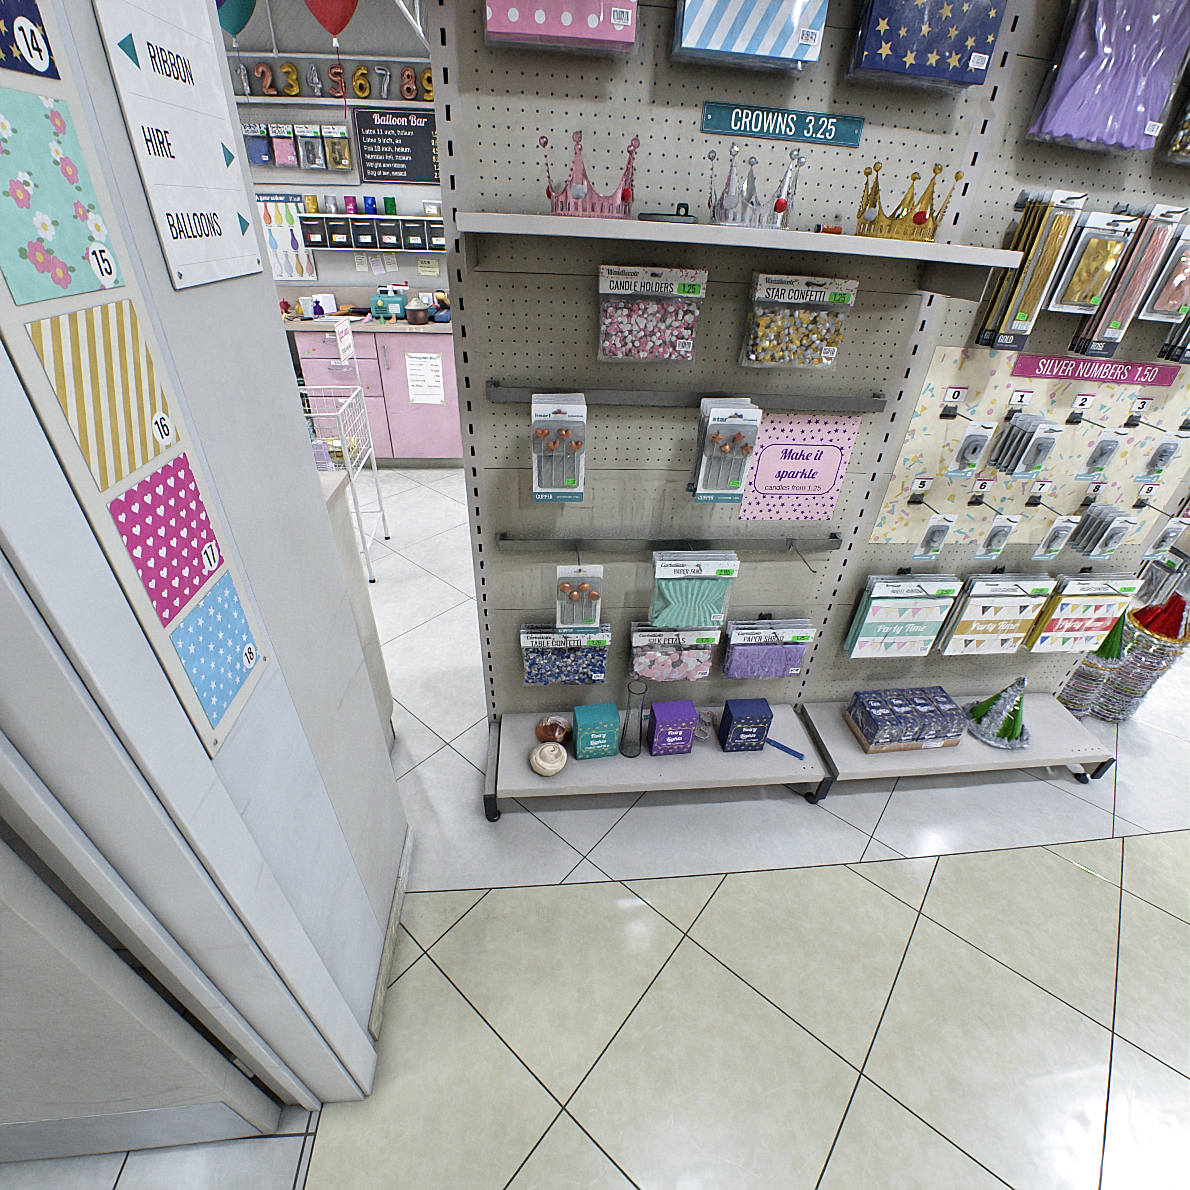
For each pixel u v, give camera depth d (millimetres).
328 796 954
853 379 1236
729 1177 1002
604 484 1328
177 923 636
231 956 690
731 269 1091
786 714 1784
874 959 1337
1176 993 1275
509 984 1262
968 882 1509
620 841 1577
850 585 1567
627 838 1586
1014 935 1391
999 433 1340
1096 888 1500
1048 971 1319
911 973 1312
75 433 420
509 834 1578
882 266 1109
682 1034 1195
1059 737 1744
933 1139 1052
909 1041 1194
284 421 806
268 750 746
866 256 1096
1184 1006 1251
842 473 1366
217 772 625
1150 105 917
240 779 674
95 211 433
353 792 1081
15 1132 849
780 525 1435
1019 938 1385
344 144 3075
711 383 1274
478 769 1761
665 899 1444
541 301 1094
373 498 3341
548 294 1088
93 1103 818
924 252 869
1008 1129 1064
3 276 355
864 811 1691
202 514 590
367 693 1183
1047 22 900
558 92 912
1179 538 1586
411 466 3749
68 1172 940
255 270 708
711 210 918
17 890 524
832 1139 1052
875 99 951
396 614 2404
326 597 963
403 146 3166
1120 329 1108
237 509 677
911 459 1360
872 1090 1119
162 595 524
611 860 1528
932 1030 1212
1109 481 1446
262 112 3005
